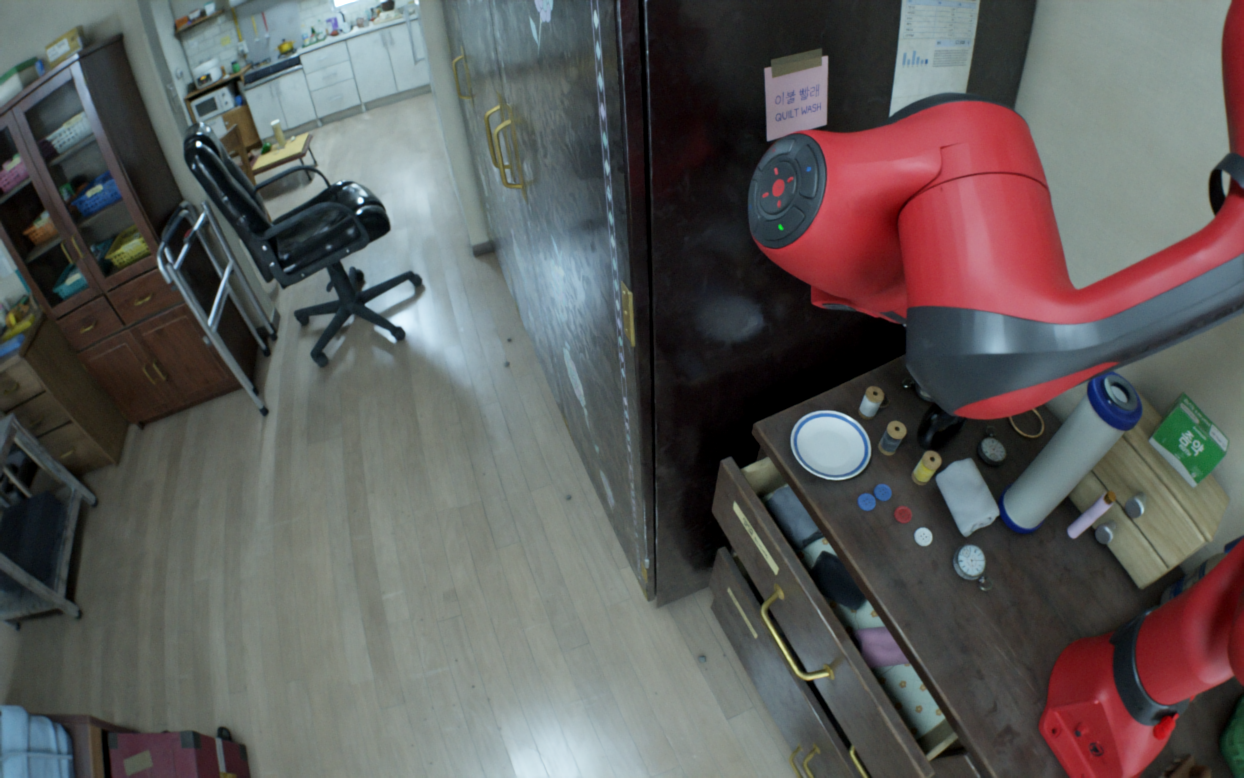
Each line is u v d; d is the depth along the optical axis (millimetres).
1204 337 387
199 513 1453
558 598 1306
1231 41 94
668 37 370
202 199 1629
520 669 1160
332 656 1149
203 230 1705
